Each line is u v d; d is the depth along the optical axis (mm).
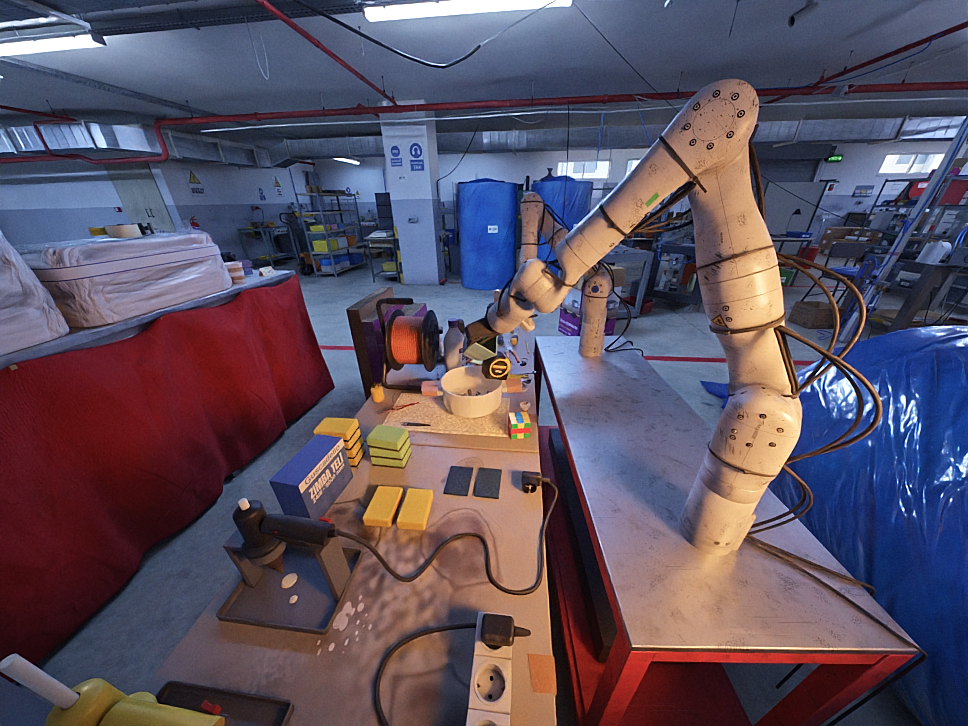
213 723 307
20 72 3340
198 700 445
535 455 875
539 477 762
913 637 721
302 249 9290
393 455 818
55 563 1038
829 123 5739
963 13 2544
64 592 1065
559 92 4392
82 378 1080
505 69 3595
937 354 924
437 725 424
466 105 4069
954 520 697
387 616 538
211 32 2692
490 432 957
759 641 472
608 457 818
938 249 2765
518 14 2532
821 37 2939
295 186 9389
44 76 3462
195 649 500
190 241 1491
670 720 765
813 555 585
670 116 5750
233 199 7381
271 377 1966
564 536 1195
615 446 855
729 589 537
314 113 4284
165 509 1364
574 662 875
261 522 497
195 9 2370
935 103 5041
